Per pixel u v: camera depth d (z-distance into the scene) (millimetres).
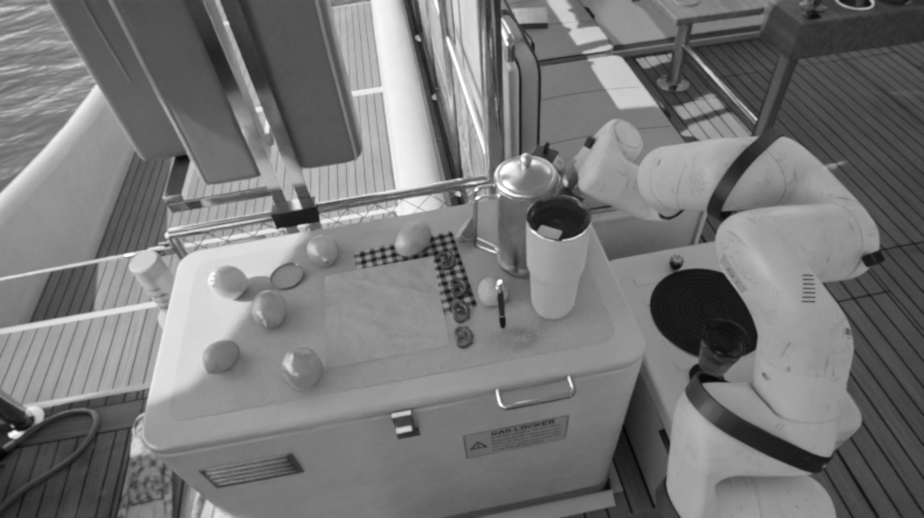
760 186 619
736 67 2642
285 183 3494
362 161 3585
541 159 958
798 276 505
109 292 2641
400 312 1021
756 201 634
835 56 2654
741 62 2669
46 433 1599
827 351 513
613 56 1883
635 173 873
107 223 3367
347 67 4416
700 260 1392
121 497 1435
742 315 1266
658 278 1362
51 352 2111
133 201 3490
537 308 978
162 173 3664
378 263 1107
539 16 2044
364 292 1058
